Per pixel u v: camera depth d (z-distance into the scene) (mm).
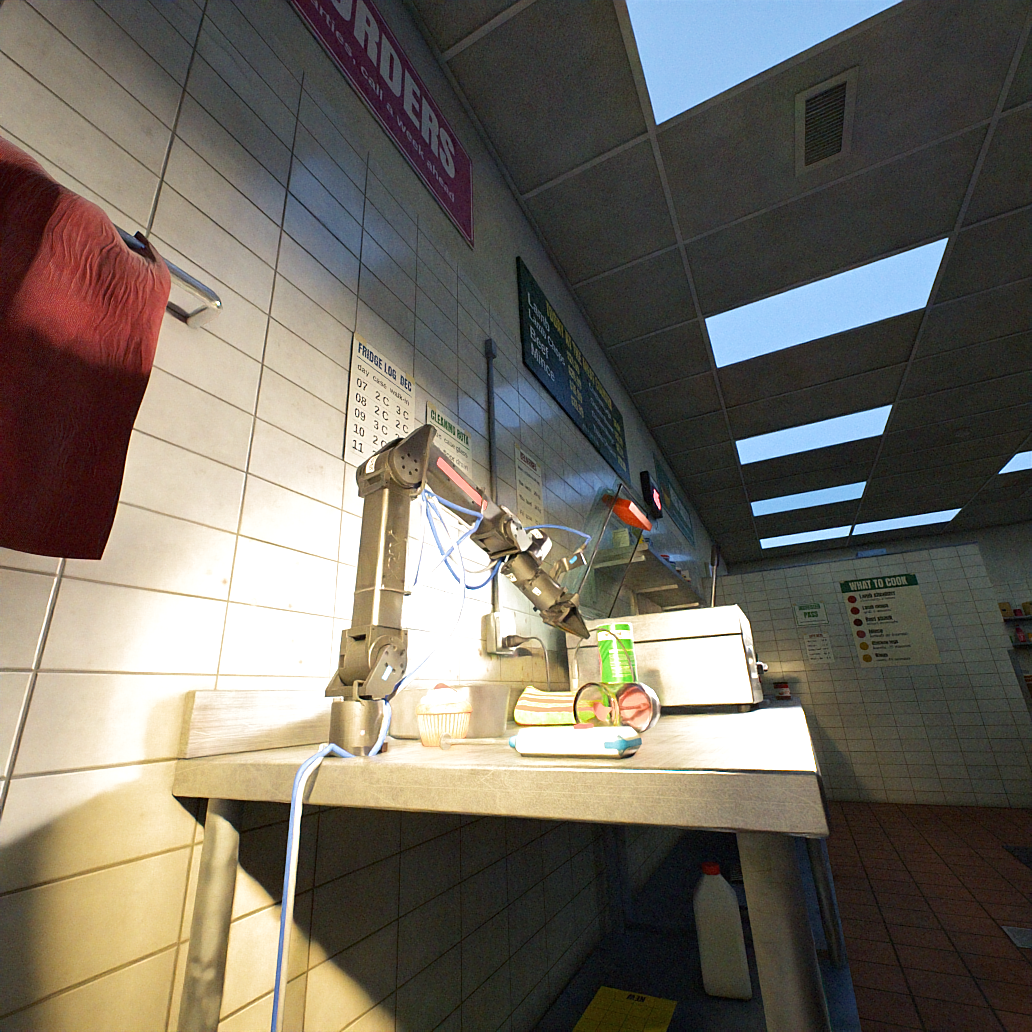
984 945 1973
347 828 847
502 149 2106
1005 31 1786
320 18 1204
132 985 558
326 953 770
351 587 957
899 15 1731
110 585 611
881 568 4879
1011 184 2346
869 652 4740
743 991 1242
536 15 1697
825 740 4711
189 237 793
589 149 2121
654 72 1858
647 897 1901
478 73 1848
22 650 529
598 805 398
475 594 1345
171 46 829
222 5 944
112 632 603
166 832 614
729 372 3648
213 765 602
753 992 1276
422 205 1498
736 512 6512
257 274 898
